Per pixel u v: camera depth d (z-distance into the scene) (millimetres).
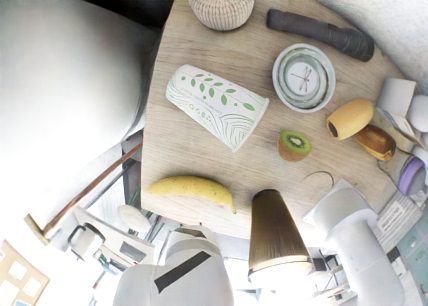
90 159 301
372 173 238
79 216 692
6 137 64
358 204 204
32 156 111
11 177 76
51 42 95
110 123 288
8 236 177
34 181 123
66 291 471
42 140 124
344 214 206
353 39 122
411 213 184
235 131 163
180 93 169
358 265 133
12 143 74
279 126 228
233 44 187
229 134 169
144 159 280
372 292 78
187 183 255
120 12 357
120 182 1311
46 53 93
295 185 268
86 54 163
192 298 91
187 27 181
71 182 667
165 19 442
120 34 239
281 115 221
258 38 179
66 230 618
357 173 243
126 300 77
